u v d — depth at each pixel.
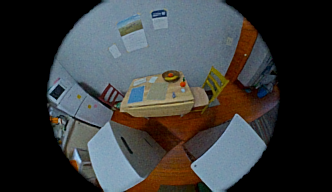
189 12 0.278
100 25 0.270
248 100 0.940
